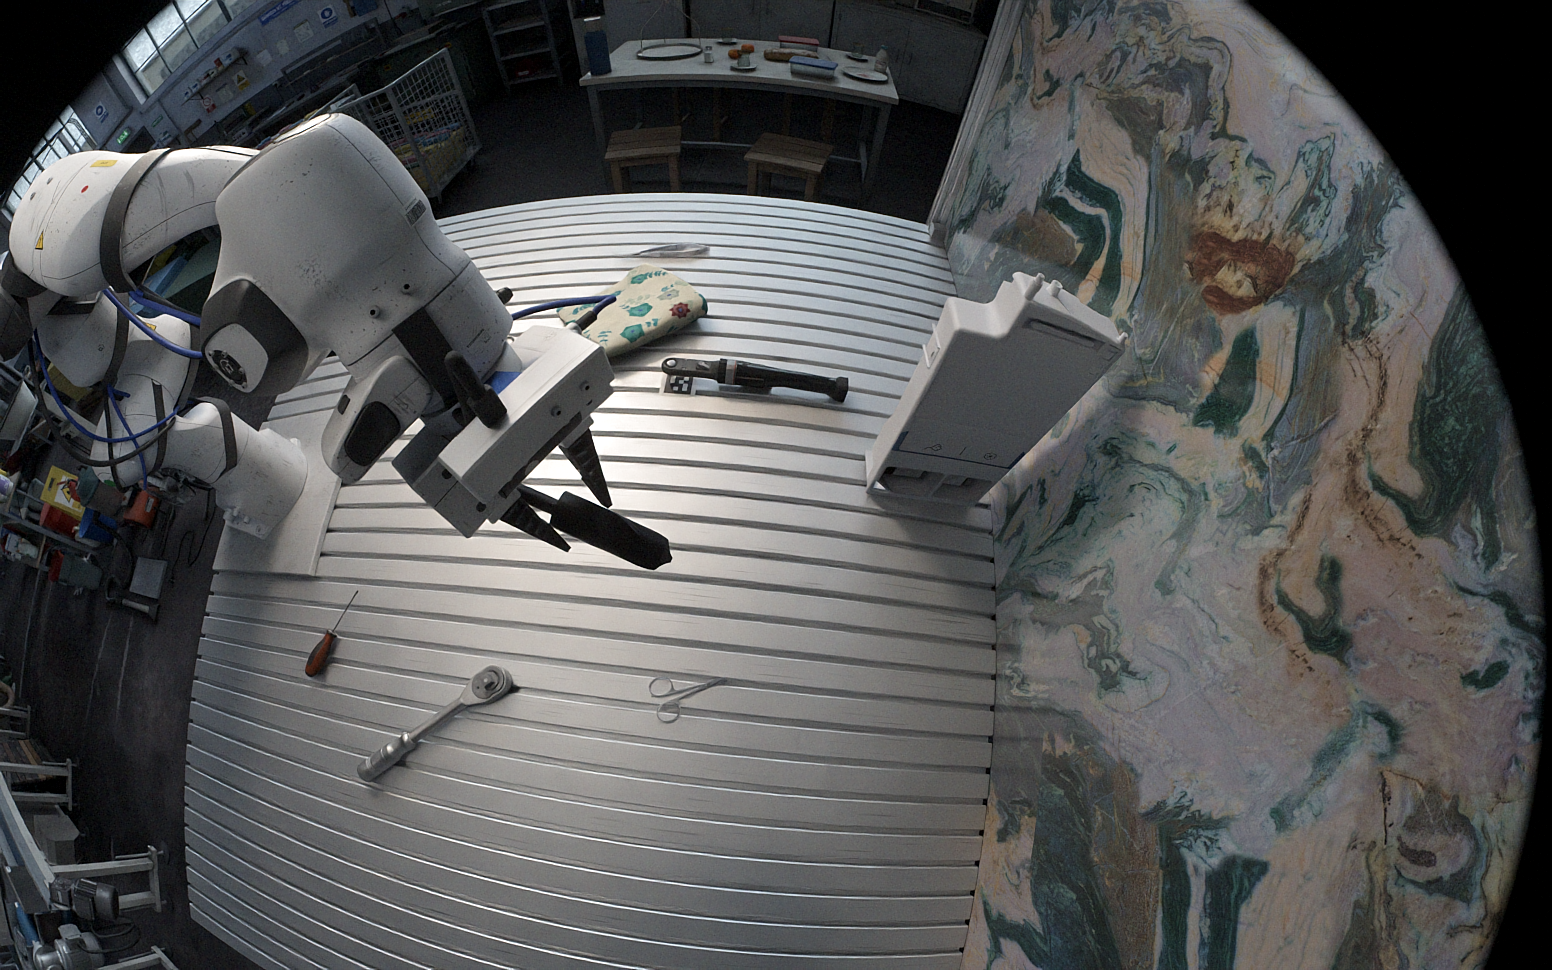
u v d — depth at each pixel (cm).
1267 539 19.2
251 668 63.0
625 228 74.7
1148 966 24.1
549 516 64.3
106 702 153.0
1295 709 16.5
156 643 157.5
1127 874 30.0
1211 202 14.8
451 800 58.3
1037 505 51.3
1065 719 43.5
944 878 55.6
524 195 195.9
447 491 25.9
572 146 205.8
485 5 149.7
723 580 62.9
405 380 19.9
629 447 65.8
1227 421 21.5
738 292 70.8
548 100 225.8
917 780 57.8
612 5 151.6
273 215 10.6
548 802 58.2
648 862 56.9
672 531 63.6
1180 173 16.3
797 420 66.1
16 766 87.7
